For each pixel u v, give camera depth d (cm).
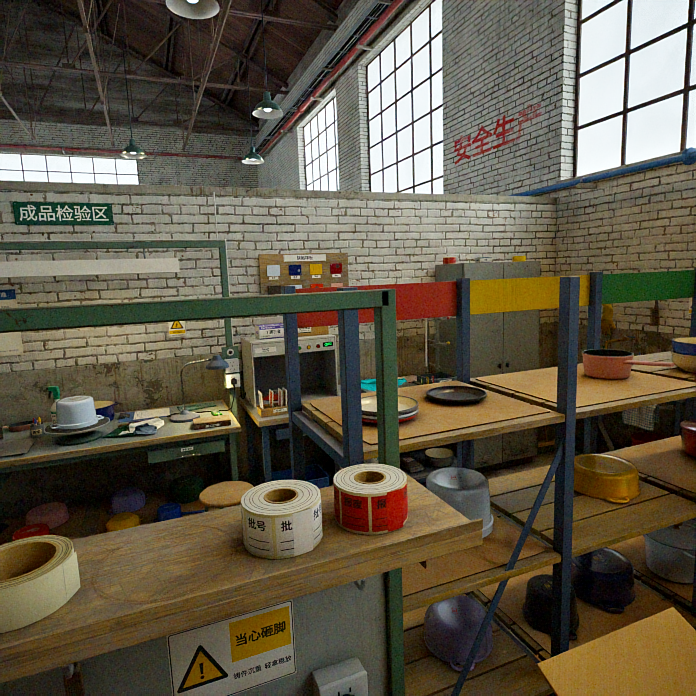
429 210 420.4
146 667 75.1
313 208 381.6
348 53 820.4
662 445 213.4
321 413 139.5
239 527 69.4
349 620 87.9
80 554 64.0
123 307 66.9
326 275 390.5
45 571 52.3
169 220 343.5
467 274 390.5
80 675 66.9
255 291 372.2
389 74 780.0
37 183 311.4
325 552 62.4
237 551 63.3
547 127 475.0
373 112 847.5
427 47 680.1
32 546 58.2
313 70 1049.7
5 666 46.3
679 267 370.1
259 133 1539.7
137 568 60.4
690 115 369.7
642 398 142.7
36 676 69.3
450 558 135.5
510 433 427.1
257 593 55.1
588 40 444.7
